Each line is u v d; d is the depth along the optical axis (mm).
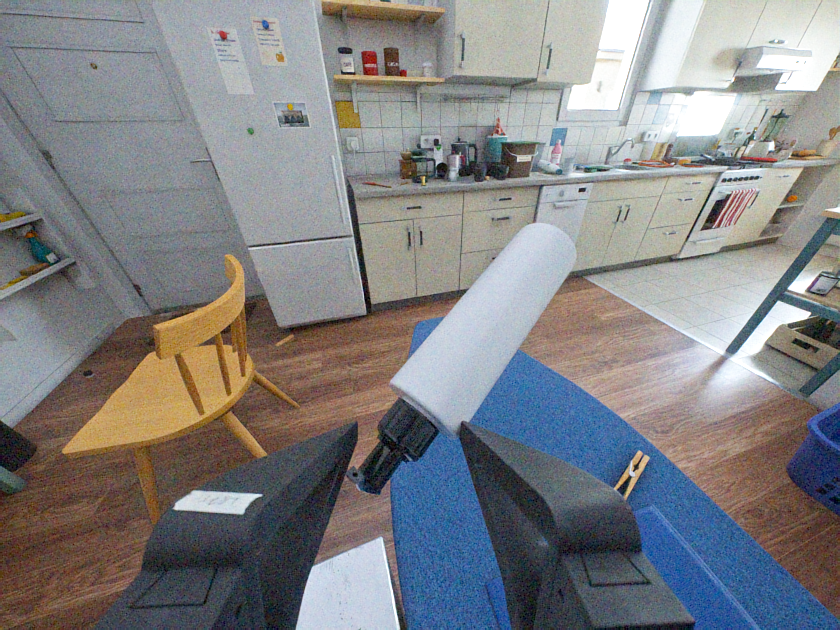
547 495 66
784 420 1359
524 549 88
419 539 274
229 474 74
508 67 1779
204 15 1098
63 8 1373
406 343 1888
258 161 1390
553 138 2428
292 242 1657
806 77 2495
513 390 428
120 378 1651
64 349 1691
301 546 86
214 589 52
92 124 1602
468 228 2023
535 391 426
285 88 1279
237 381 1022
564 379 446
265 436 1323
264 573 80
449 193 1847
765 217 2996
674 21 2101
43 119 1539
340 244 1725
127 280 2046
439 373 134
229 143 1322
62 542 988
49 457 1251
